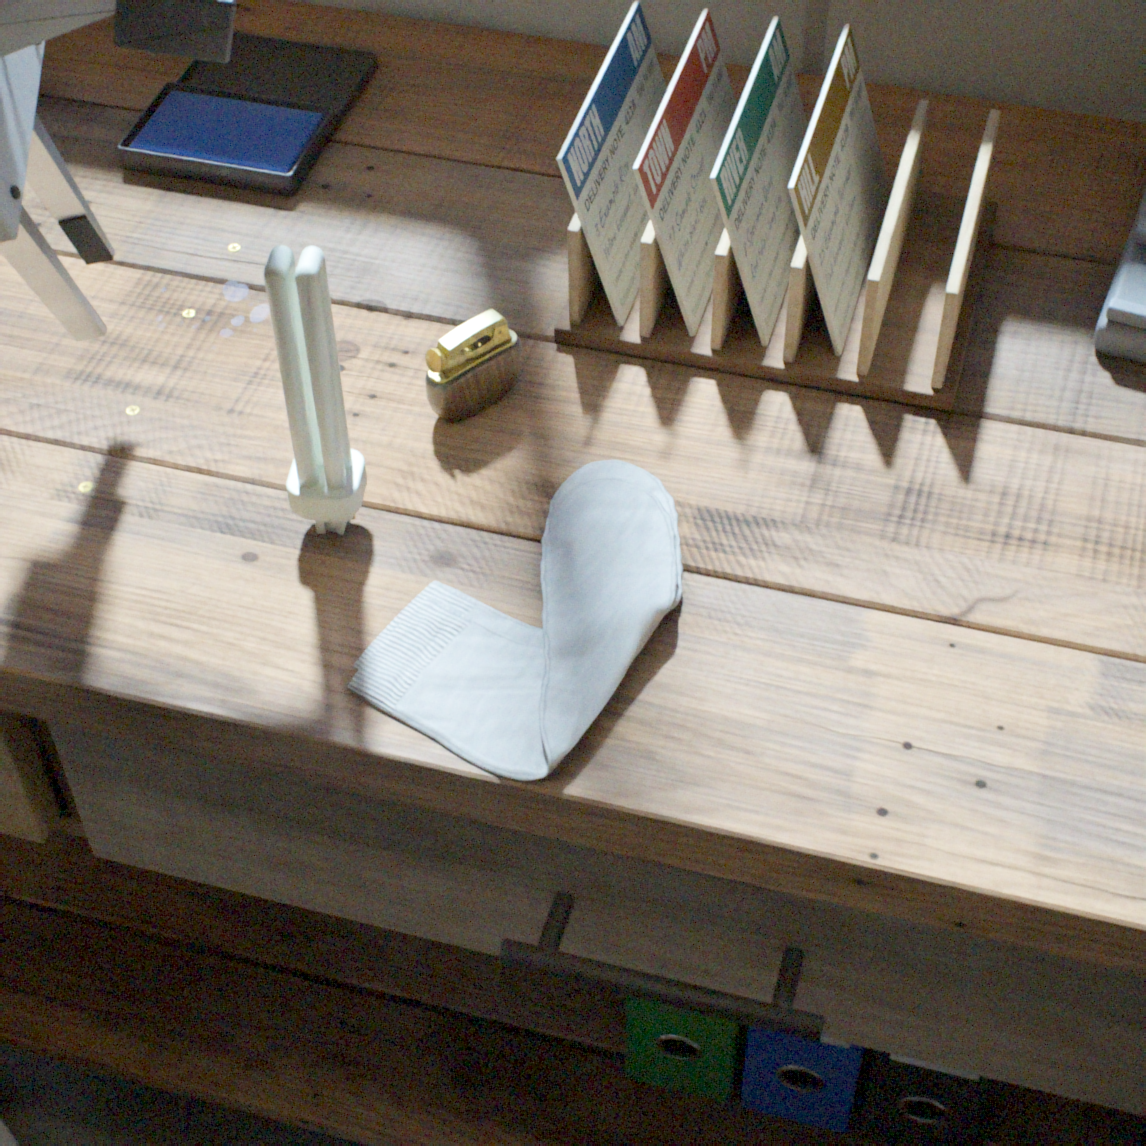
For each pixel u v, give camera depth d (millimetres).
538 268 1053
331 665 861
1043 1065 889
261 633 874
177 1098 1692
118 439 965
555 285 1043
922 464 942
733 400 976
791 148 1034
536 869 893
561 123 1148
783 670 853
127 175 1121
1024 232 1067
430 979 1441
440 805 841
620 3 1195
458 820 882
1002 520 914
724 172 934
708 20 1026
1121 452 945
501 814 832
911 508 921
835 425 962
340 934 1469
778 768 816
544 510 925
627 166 1012
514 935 942
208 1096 1388
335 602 887
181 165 1107
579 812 814
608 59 995
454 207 1093
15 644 873
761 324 980
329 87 1174
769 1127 1354
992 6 1126
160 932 1475
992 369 989
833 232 975
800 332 984
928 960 854
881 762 817
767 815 800
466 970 1445
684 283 982
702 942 897
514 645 860
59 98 1181
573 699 829
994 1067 902
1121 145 1122
